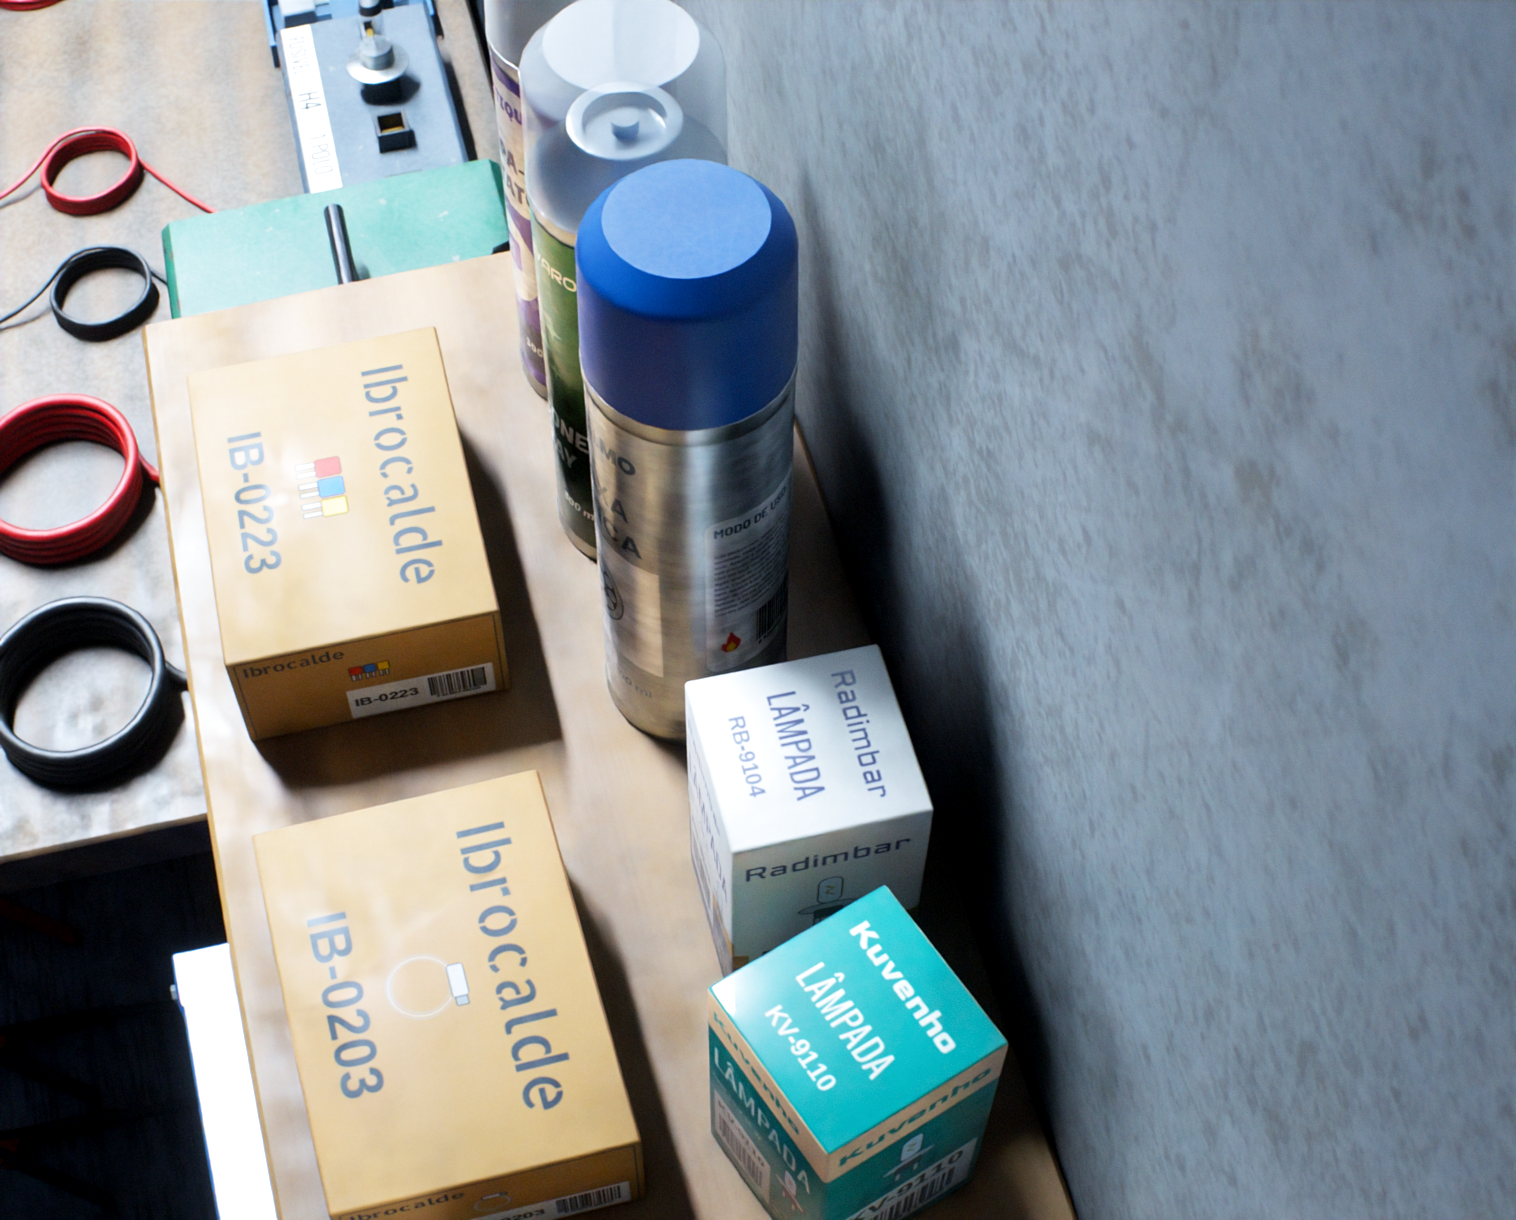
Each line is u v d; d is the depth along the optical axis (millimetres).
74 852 1236
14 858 1227
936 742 684
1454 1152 360
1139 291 427
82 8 1630
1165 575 448
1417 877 355
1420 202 305
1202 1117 495
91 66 1592
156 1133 1865
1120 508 467
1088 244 450
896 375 634
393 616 682
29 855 1228
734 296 547
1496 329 292
